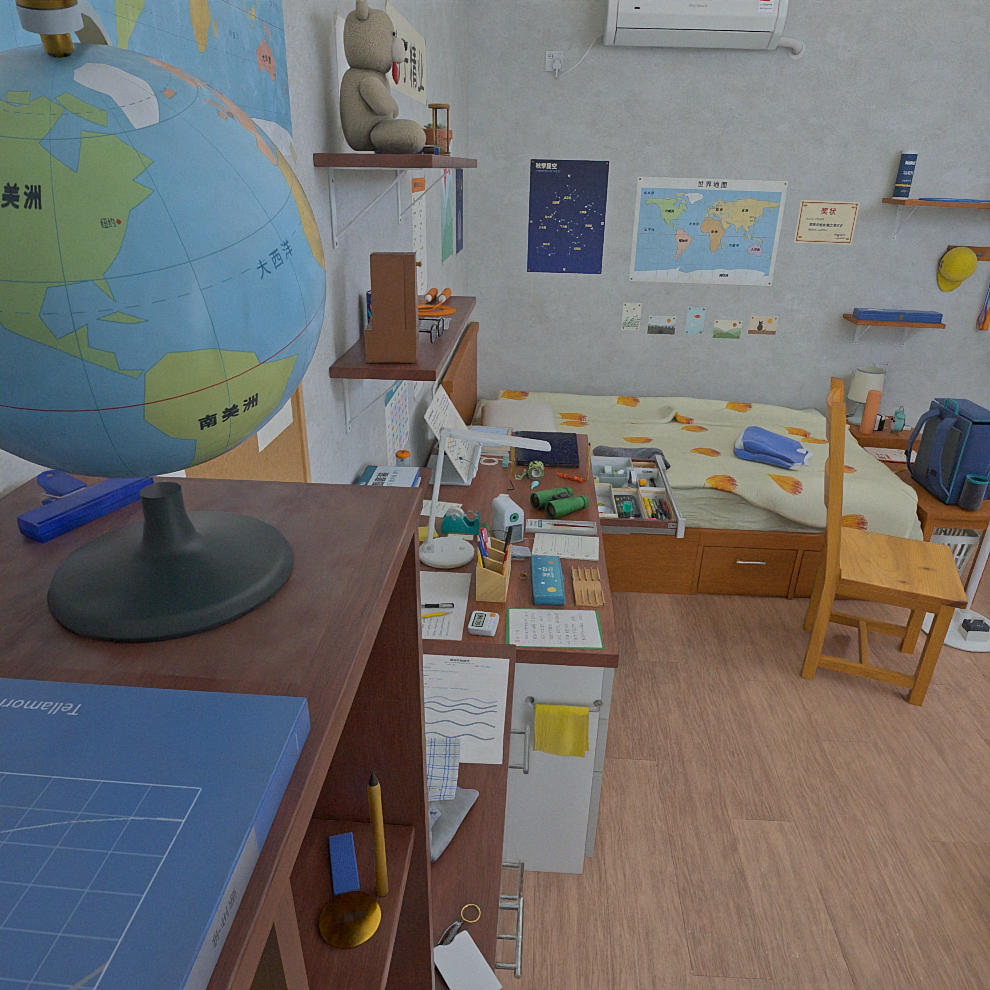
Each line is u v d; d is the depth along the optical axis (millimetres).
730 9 3113
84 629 360
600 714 1692
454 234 3227
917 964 1700
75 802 247
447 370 3015
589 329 3955
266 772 263
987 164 3479
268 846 254
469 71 3462
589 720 1700
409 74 2029
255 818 245
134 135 265
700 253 3749
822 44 3316
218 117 296
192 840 235
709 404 3866
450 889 1038
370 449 1772
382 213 1783
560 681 1656
